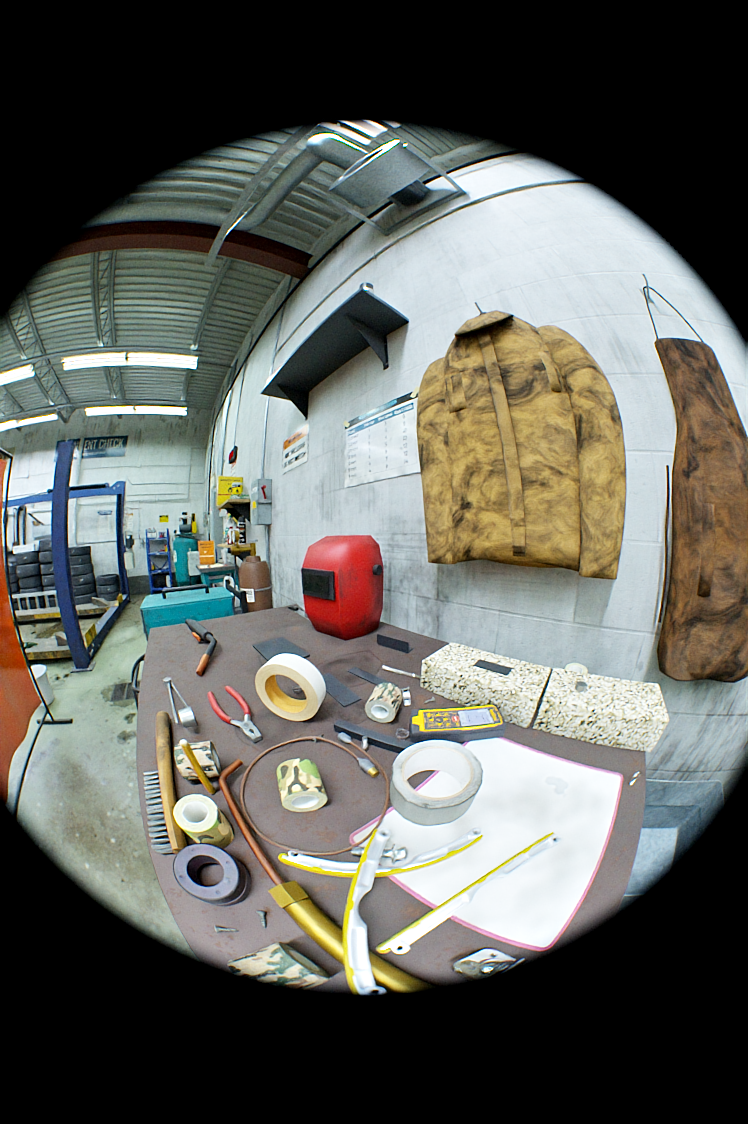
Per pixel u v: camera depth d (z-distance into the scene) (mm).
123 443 3674
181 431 4684
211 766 194
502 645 587
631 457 303
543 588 503
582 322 272
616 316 186
